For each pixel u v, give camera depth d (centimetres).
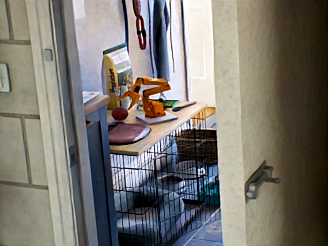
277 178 118.7
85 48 417.9
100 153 349.7
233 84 110.0
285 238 137.6
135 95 396.6
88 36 419.9
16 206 246.6
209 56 622.9
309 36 145.8
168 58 490.6
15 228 249.5
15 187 244.5
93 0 422.2
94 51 426.5
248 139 114.8
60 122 228.6
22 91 232.3
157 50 491.1
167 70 489.6
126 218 418.3
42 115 229.5
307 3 142.9
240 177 113.9
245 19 110.3
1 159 243.5
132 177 472.4
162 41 482.8
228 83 110.3
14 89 233.4
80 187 238.9
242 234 116.6
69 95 230.2
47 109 228.2
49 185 236.1
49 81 225.3
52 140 231.0
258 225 121.9
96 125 344.9
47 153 232.9
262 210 123.5
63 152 231.3
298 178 144.2
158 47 491.0
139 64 475.5
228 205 116.0
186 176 484.6
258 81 117.8
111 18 441.0
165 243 392.6
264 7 118.4
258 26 116.2
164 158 511.8
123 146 362.3
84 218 241.7
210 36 617.5
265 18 119.2
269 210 127.2
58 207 237.2
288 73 133.6
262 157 122.0
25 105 233.4
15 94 233.8
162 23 481.2
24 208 245.5
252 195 114.1
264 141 122.5
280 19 127.0
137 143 365.2
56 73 224.4
